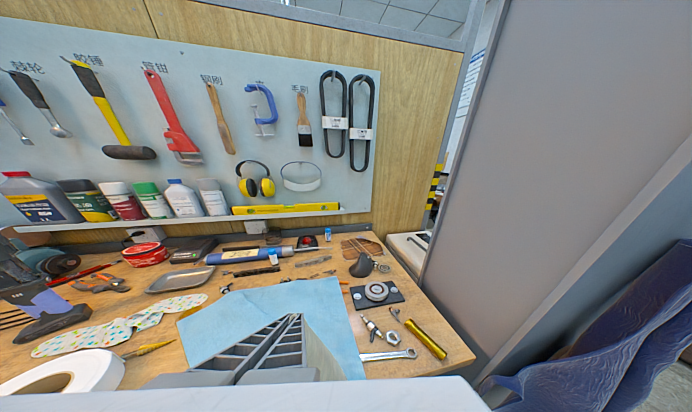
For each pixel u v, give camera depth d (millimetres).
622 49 196
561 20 240
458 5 2261
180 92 546
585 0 218
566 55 238
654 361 281
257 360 75
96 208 587
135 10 466
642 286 284
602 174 218
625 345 275
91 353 321
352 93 611
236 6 502
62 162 560
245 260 663
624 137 200
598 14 210
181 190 621
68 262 545
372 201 925
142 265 627
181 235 779
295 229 880
